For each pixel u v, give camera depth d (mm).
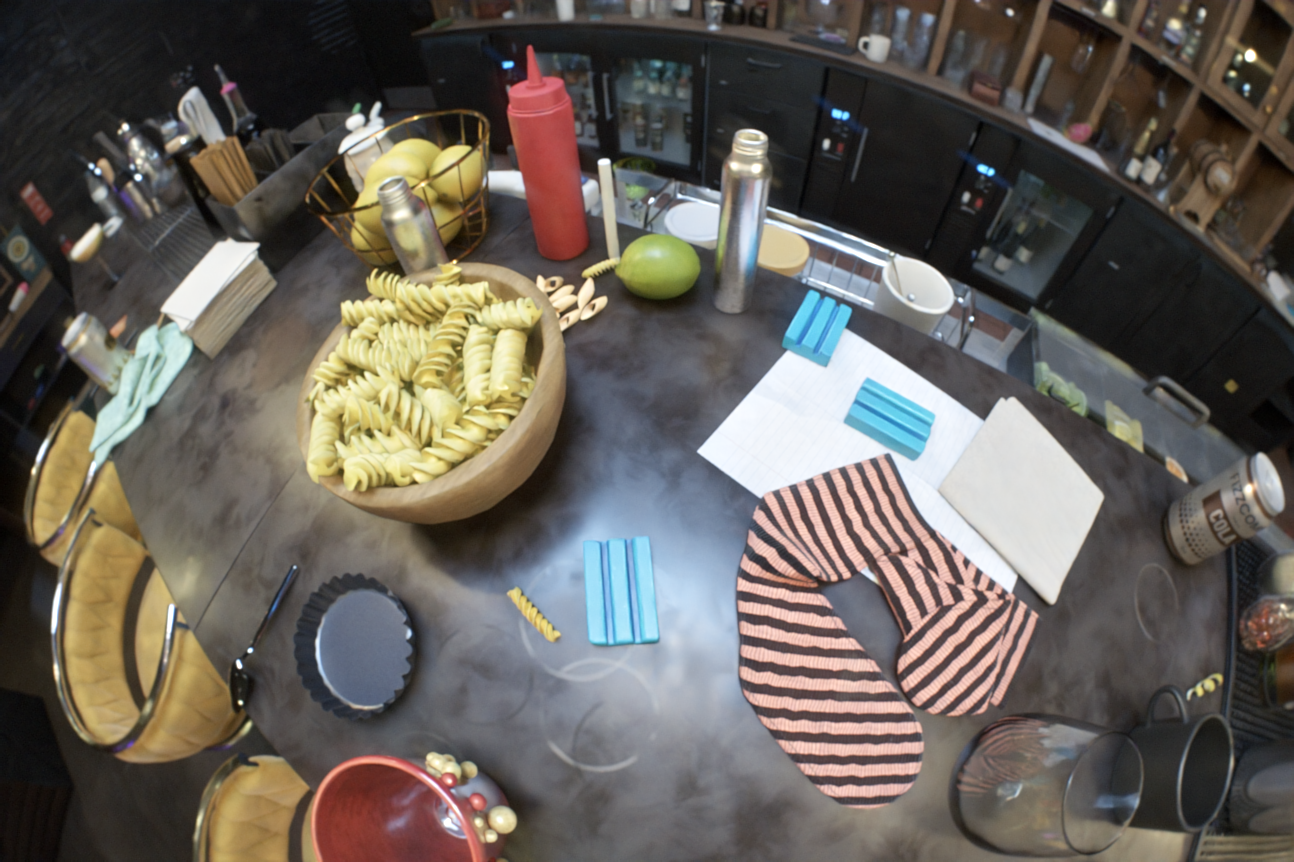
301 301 444
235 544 297
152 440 353
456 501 235
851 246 464
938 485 313
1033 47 1001
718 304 399
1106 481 303
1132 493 294
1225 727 122
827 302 386
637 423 348
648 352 381
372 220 354
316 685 237
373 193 344
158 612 478
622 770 229
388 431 251
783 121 1681
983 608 236
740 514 310
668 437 341
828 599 278
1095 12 737
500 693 252
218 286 388
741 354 378
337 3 2342
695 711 246
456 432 233
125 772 784
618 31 1597
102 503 462
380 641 263
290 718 231
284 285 464
